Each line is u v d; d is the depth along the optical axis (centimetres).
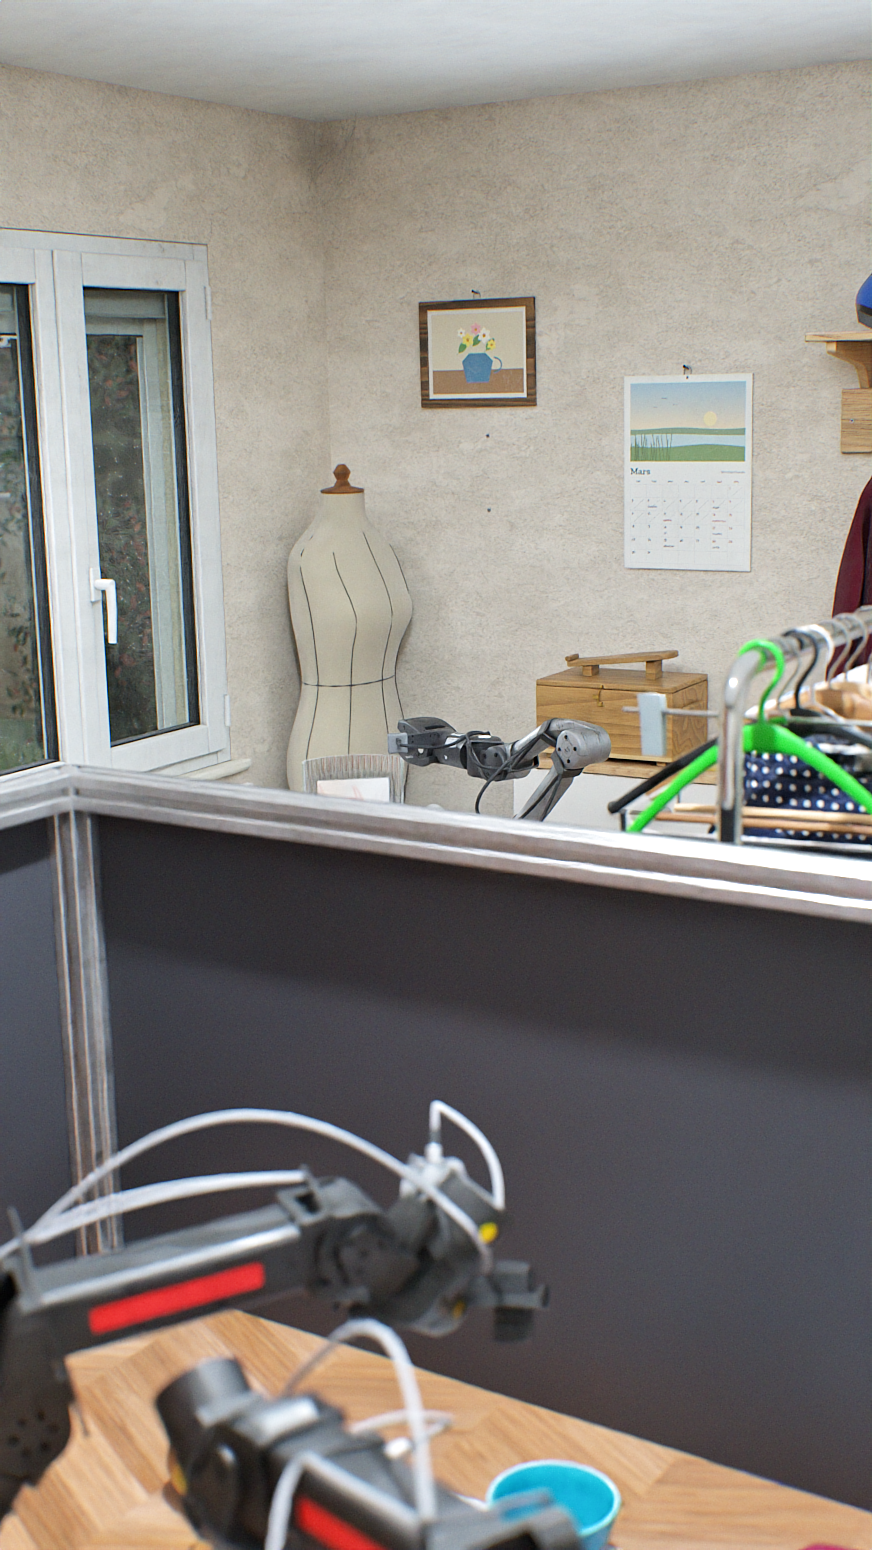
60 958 210.8
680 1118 174.2
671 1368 179.9
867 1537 167.2
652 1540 167.5
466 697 450.0
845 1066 163.8
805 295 388.8
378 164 435.0
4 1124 207.0
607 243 409.3
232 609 428.8
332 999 194.9
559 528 428.5
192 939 204.4
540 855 173.7
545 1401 189.2
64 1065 213.7
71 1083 213.6
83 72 365.9
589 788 406.5
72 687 382.3
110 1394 194.3
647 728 193.0
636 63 371.1
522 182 417.0
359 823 183.6
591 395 418.1
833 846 190.7
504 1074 184.5
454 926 184.5
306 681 433.1
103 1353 202.6
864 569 386.2
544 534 430.8
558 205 413.6
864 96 375.0
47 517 373.5
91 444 380.9
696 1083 172.5
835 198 381.8
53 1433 125.6
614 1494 163.2
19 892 205.5
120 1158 130.9
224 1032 204.4
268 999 199.9
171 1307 129.3
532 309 419.9
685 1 311.8
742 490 403.3
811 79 379.8
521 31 334.6
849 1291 167.7
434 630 451.1
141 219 390.5
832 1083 164.8
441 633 450.2
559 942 178.0
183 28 324.3
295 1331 206.3
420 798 462.4
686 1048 172.4
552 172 412.8
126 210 386.4
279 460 439.2
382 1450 103.8
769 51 361.2
